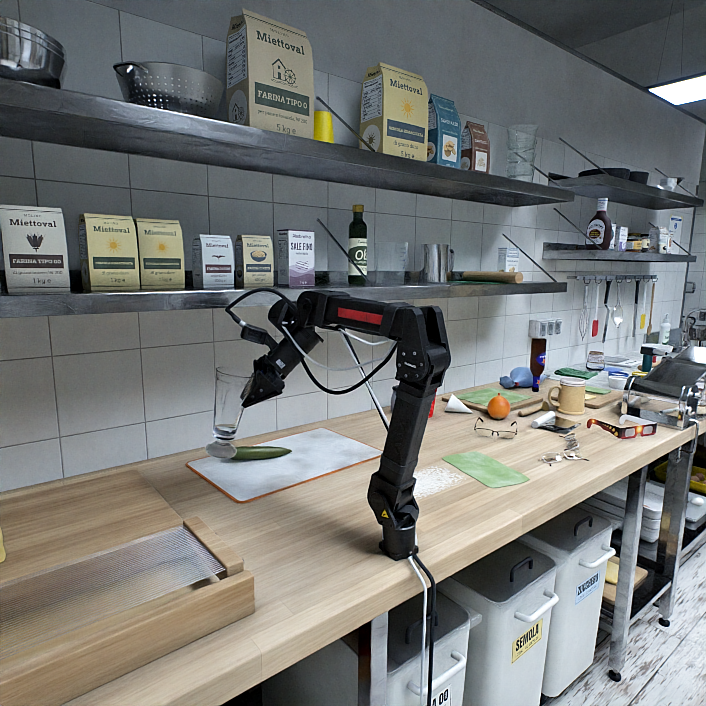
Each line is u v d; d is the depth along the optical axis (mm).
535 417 1747
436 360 806
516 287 1823
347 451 1397
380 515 882
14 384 1135
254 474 1237
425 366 783
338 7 1519
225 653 671
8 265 949
